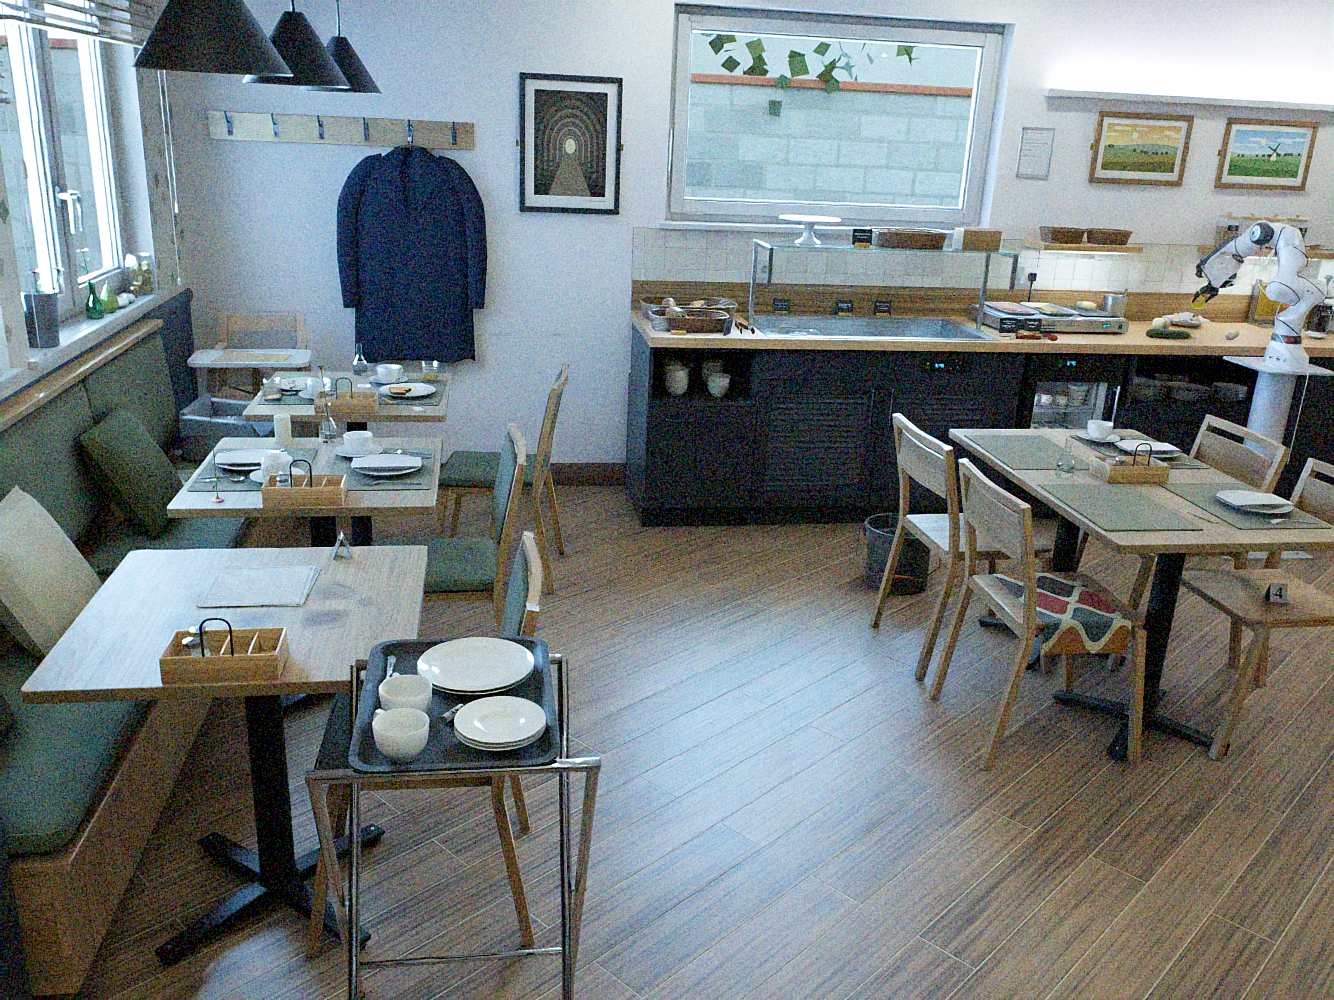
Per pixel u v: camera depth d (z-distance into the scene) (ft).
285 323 16.644
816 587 15.048
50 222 12.421
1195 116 18.392
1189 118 18.317
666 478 16.642
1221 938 8.718
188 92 15.978
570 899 6.880
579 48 16.594
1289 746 11.583
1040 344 16.799
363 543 14.571
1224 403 17.817
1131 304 19.230
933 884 9.189
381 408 13.314
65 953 7.215
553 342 17.955
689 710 11.737
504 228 17.264
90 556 11.216
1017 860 9.546
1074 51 17.741
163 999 7.645
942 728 11.621
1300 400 17.887
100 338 12.948
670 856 9.385
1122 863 9.571
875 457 17.058
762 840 9.653
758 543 16.542
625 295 17.890
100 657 7.104
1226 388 17.841
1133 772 10.968
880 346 16.416
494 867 9.145
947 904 8.958
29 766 7.549
